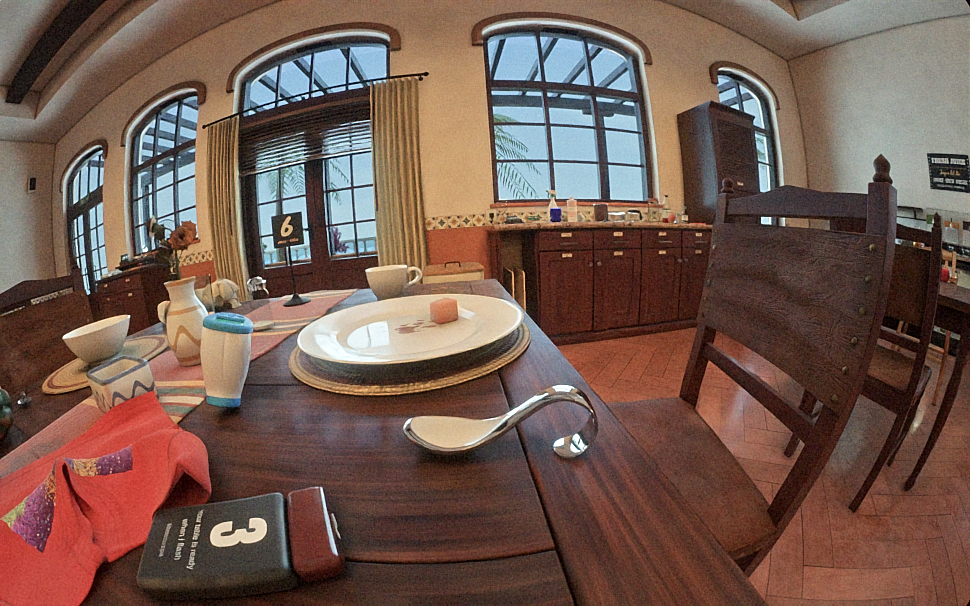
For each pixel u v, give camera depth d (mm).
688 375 660
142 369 189
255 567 74
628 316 2348
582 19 2149
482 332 340
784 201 364
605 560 96
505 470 160
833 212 255
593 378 1788
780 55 2275
